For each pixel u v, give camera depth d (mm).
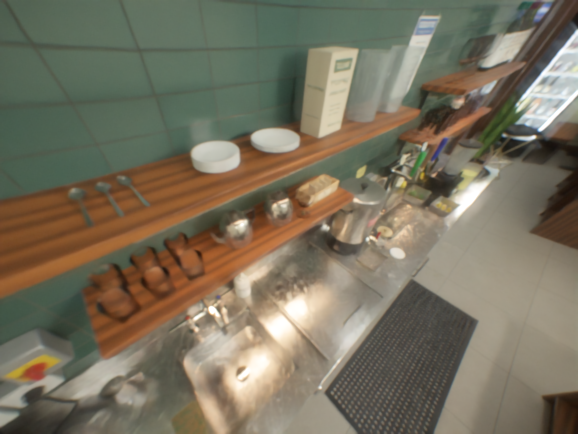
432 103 1667
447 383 1655
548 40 3362
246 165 568
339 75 626
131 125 497
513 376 1730
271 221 789
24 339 590
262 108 698
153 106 505
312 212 912
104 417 791
